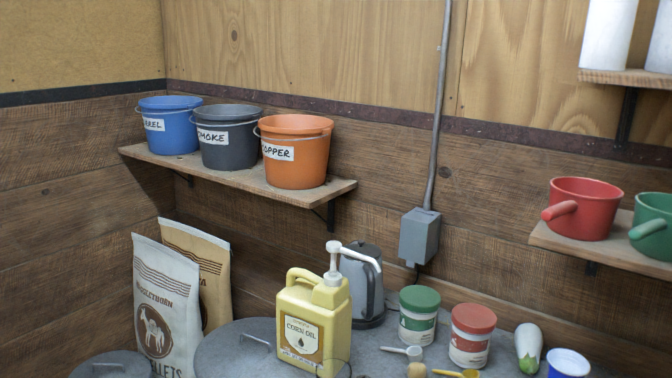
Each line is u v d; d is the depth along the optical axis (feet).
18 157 5.256
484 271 4.636
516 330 4.262
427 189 4.673
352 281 4.435
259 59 5.608
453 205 4.645
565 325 4.198
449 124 4.450
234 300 7.069
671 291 3.731
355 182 5.162
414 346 4.139
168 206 7.174
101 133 6.031
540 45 3.843
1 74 4.942
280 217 6.073
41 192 5.549
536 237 3.209
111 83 5.995
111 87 6.007
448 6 4.133
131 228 6.702
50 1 5.193
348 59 4.915
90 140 5.927
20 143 5.244
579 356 3.645
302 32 5.159
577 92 3.773
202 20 5.990
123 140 6.313
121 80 6.111
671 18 3.049
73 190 5.875
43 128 5.420
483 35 4.081
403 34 4.501
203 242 6.527
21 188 5.350
